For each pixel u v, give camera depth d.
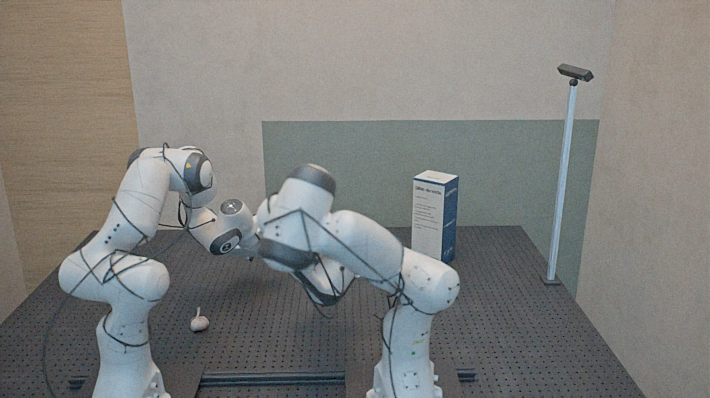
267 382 1.582
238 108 2.558
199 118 2.568
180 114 2.560
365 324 1.868
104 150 2.605
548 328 1.847
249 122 2.579
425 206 2.181
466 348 1.747
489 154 2.651
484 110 2.584
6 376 1.624
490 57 2.510
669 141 2.047
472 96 2.563
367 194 2.700
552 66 2.528
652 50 2.156
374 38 2.474
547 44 2.498
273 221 1.157
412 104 2.569
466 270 2.215
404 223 2.751
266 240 1.149
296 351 1.733
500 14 2.453
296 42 2.472
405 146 2.630
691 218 1.920
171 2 2.409
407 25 2.460
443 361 1.626
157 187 1.417
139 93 2.527
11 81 2.498
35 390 1.568
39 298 2.021
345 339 1.791
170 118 2.565
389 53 2.495
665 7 2.066
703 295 1.858
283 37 2.464
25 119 2.553
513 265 2.254
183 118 2.566
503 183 2.697
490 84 2.548
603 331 2.588
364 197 2.705
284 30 2.455
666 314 2.075
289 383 1.585
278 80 2.522
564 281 2.870
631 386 1.583
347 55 2.494
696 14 1.884
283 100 2.550
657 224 2.131
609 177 2.518
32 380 1.607
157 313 1.930
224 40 2.463
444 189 2.118
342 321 1.885
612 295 2.498
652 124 2.160
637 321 2.284
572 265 2.842
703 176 1.854
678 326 2.000
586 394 1.553
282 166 2.647
